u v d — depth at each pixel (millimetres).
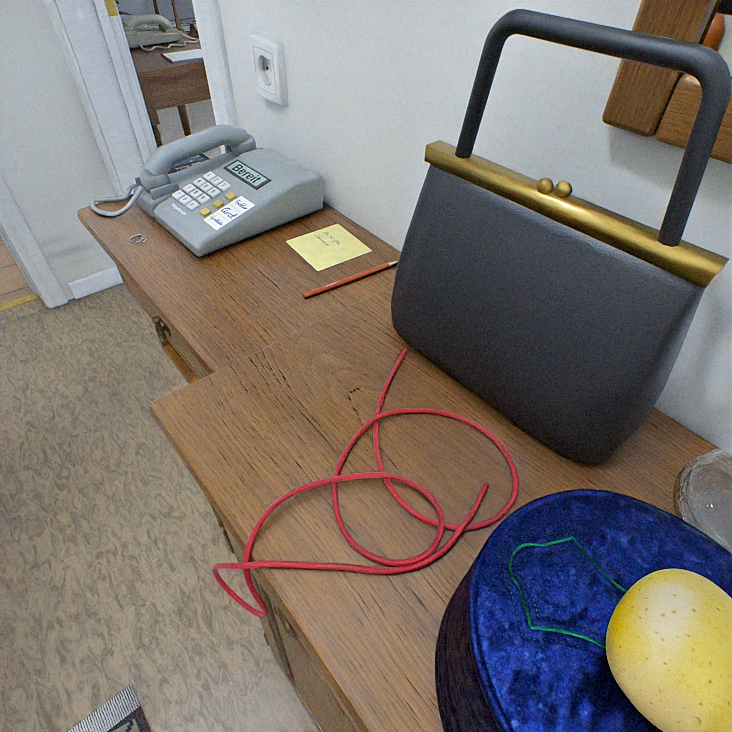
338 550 382
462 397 492
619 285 356
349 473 429
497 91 485
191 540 1307
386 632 342
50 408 1610
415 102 570
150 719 1041
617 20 383
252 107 855
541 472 433
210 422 466
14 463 1465
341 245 719
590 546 282
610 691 233
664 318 344
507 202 404
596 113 423
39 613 1181
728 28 329
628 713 227
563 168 467
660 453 449
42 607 1190
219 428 461
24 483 1419
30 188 1708
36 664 1108
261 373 511
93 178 1811
